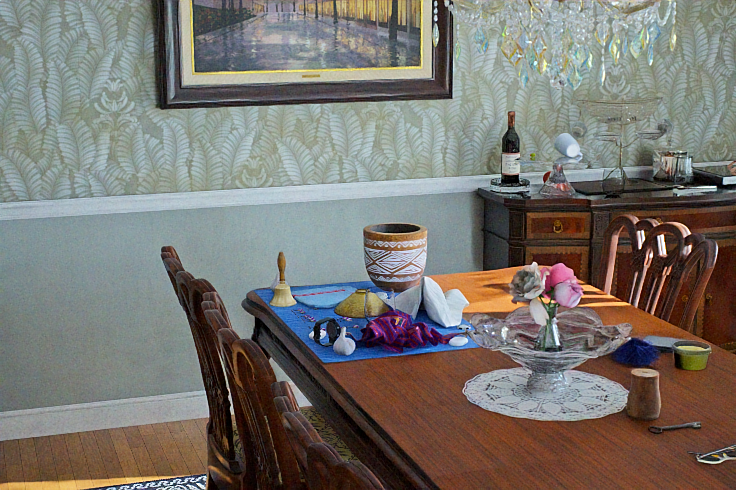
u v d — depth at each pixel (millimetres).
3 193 4604
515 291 2865
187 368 4965
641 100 5180
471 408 2823
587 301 3749
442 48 4990
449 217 5192
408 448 2584
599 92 5295
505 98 5164
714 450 2506
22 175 4612
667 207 4970
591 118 5308
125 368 4884
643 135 5116
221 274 4931
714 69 5450
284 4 4777
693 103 5451
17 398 4774
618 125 5356
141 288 4840
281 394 2283
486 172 5204
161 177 4777
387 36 4933
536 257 4979
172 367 4944
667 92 5399
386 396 2906
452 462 2509
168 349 4924
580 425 2713
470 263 5266
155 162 4758
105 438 4793
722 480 2413
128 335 4861
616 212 4956
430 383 2998
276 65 4815
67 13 4547
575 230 4959
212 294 2967
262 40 4778
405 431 2681
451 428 2698
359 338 3371
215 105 4742
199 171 4819
